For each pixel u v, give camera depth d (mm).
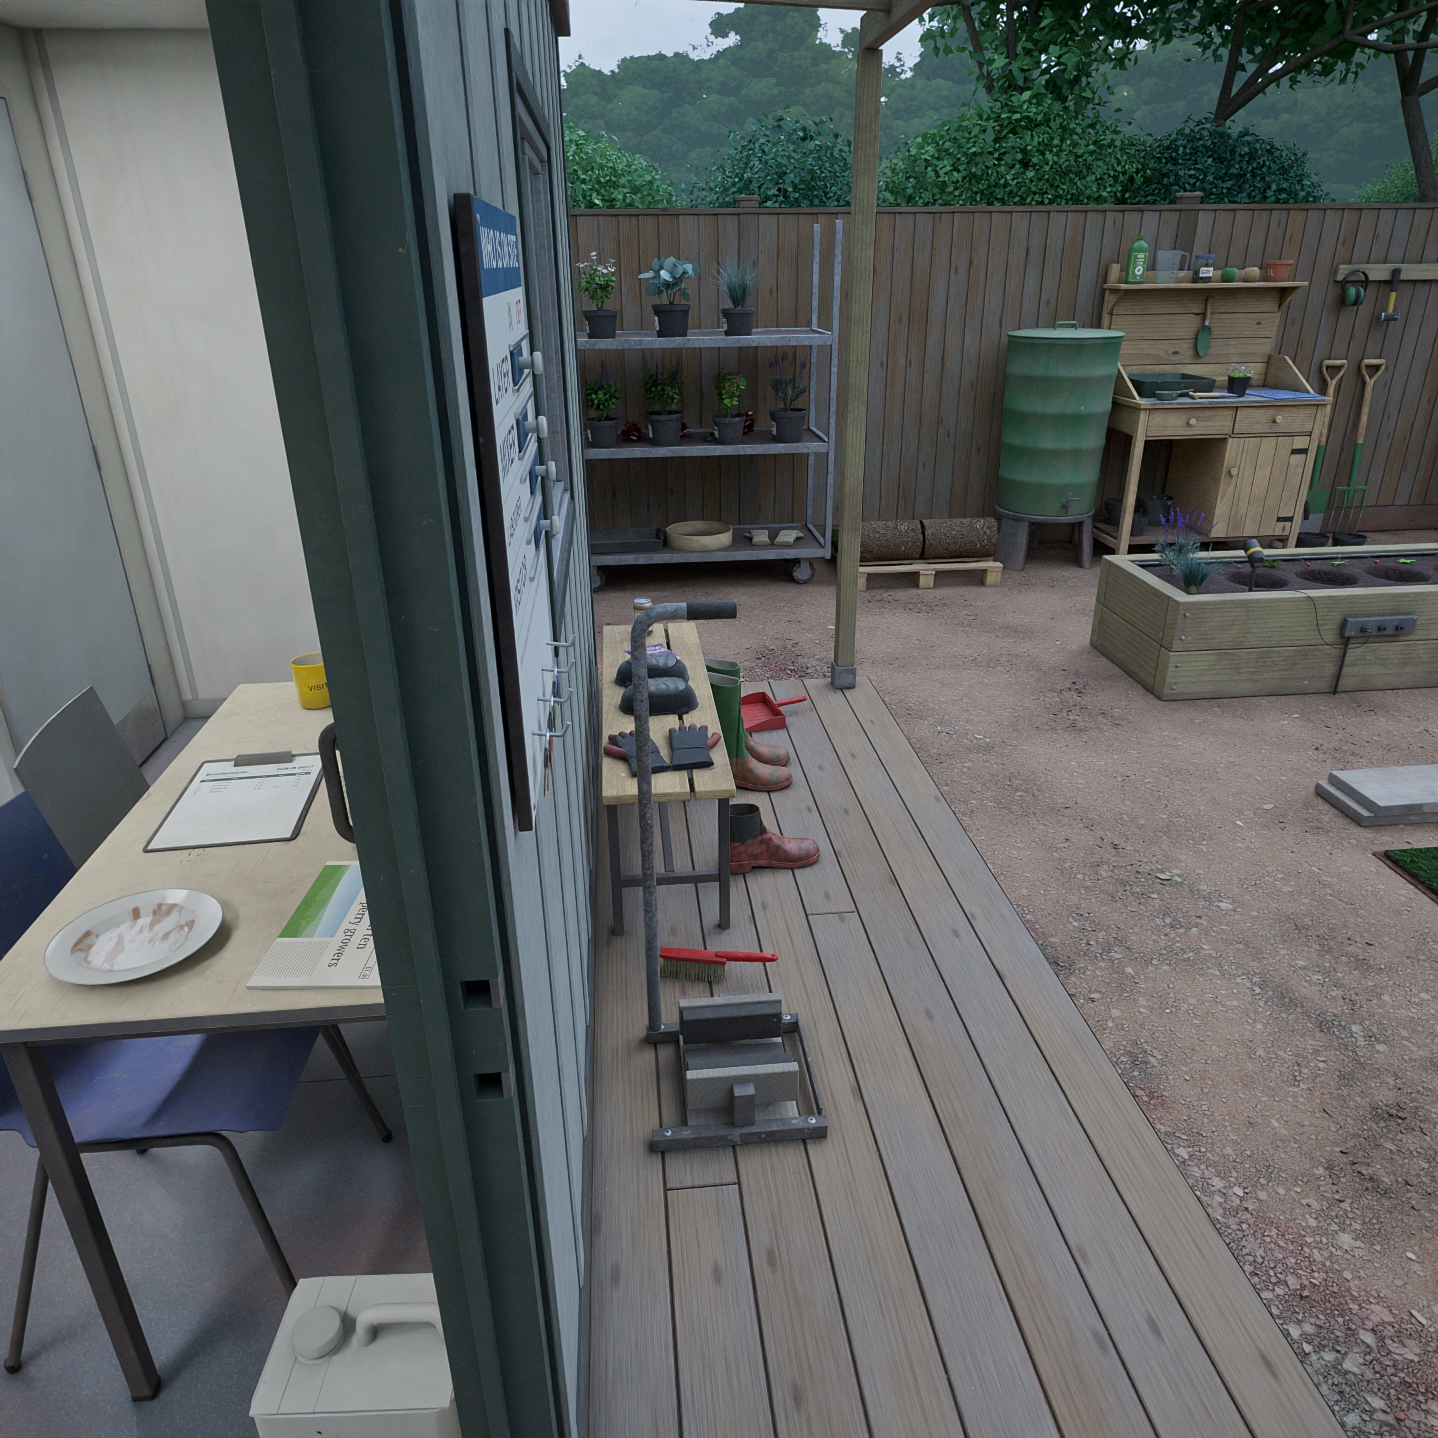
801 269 5358
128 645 3460
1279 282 5441
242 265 3291
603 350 5427
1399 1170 1912
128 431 3458
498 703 888
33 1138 1426
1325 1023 2281
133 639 3497
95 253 3238
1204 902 2711
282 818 1660
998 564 5300
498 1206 961
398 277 636
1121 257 5489
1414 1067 2153
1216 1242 1775
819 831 3065
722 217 5221
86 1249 1414
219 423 3476
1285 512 5524
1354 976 2427
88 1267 1428
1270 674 3925
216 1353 1614
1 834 1579
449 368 707
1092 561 5704
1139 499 5804
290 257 626
